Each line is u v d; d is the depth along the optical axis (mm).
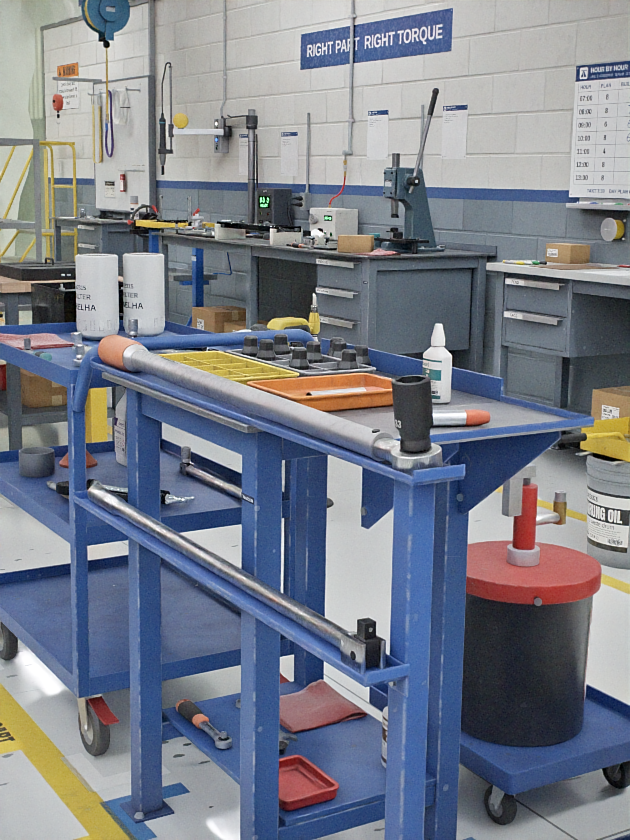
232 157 8991
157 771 2561
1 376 6327
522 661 2570
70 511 2665
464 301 6605
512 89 6340
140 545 2455
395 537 1654
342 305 6453
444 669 2271
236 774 2315
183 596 3363
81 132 11457
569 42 5965
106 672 2844
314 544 2663
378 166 7416
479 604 2588
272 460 2013
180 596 3363
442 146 6869
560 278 5458
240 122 8611
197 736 2469
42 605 3277
